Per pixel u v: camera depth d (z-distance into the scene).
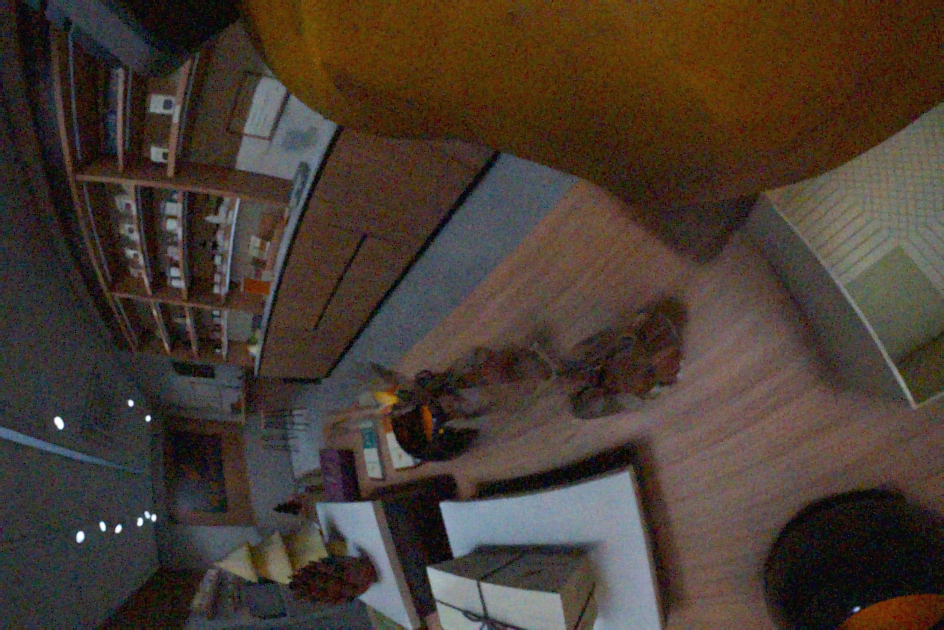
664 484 0.102
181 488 3.026
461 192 1.386
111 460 1.686
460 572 0.131
